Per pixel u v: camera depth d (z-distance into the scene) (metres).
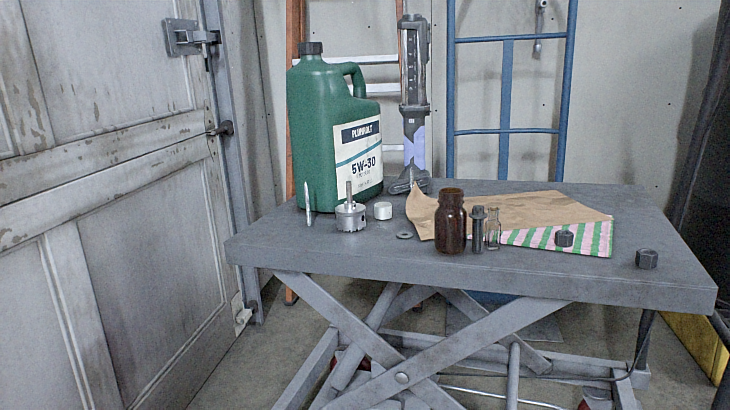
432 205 0.912
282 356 1.482
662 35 1.596
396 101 1.815
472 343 0.750
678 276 0.607
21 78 0.786
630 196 0.914
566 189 0.976
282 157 1.966
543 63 1.686
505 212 0.845
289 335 1.590
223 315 1.486
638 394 1.249
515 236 0.743
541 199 0.915
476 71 1.732
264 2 1.781
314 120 0.842
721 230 1.326
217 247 1.453
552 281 0.639
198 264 1.363
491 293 1.694
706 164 1.367
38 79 0.819
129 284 1.071
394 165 1.896
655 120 1.683
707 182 1.364
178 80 1.257
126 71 1.057
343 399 0.871
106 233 0.999
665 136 1.694
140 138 1.086
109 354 0.993
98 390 0.962
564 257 0.676
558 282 0.636
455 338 0.757
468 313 1.131
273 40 1.820
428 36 0.899
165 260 1.205
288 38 1.593
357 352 1.037
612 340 1.475
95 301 0.953
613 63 1.648
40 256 0.838
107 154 0.982
